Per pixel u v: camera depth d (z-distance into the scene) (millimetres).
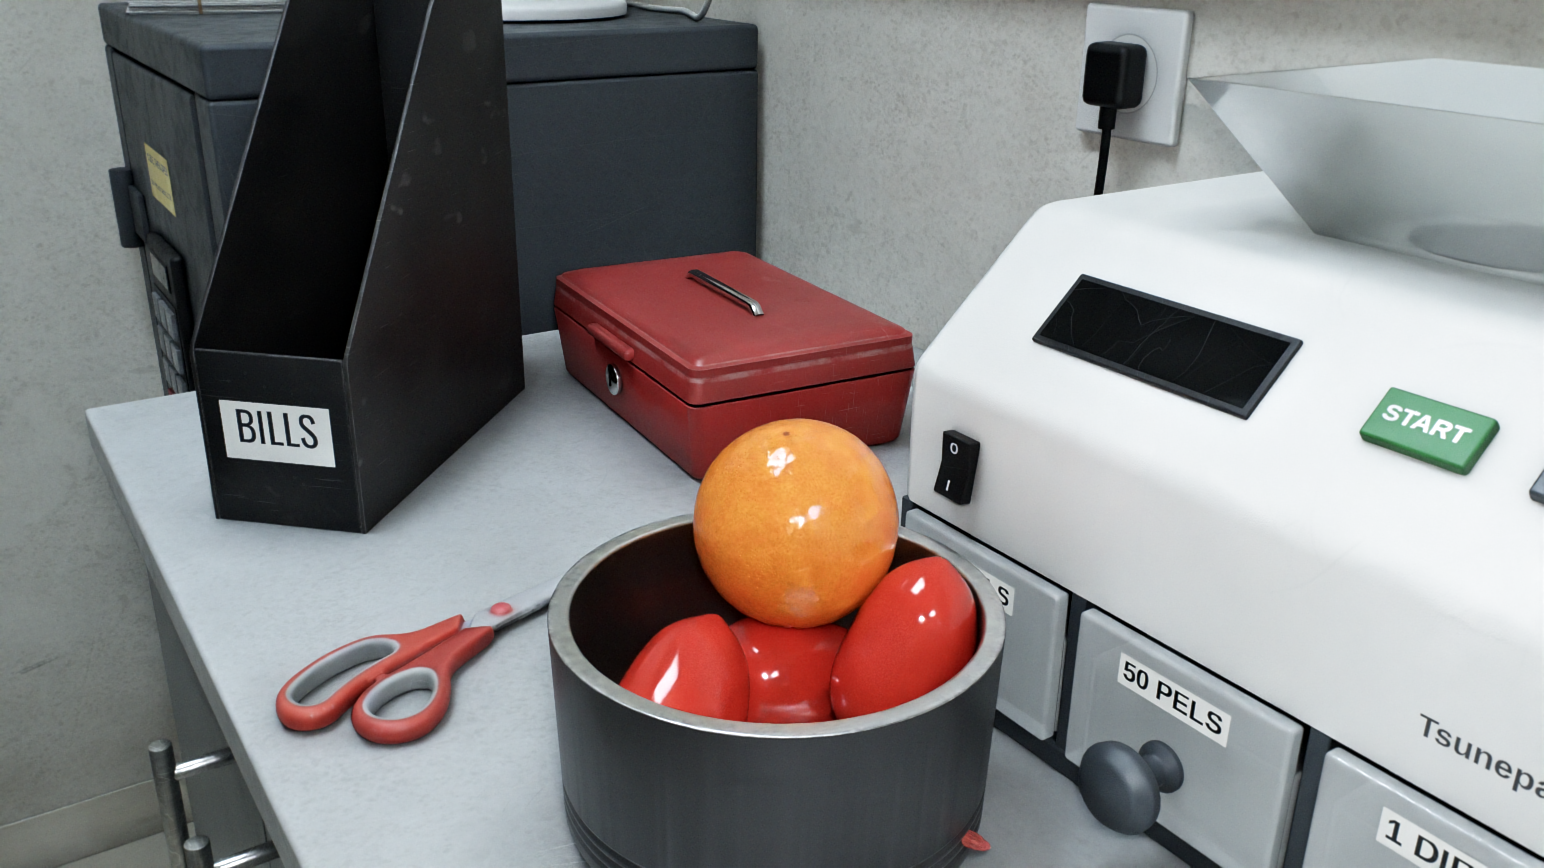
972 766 441
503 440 870
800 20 1138
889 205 1085
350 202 870
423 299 784
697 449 800
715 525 472
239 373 714
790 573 461
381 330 734
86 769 1556
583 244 1144
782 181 1210
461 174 823
